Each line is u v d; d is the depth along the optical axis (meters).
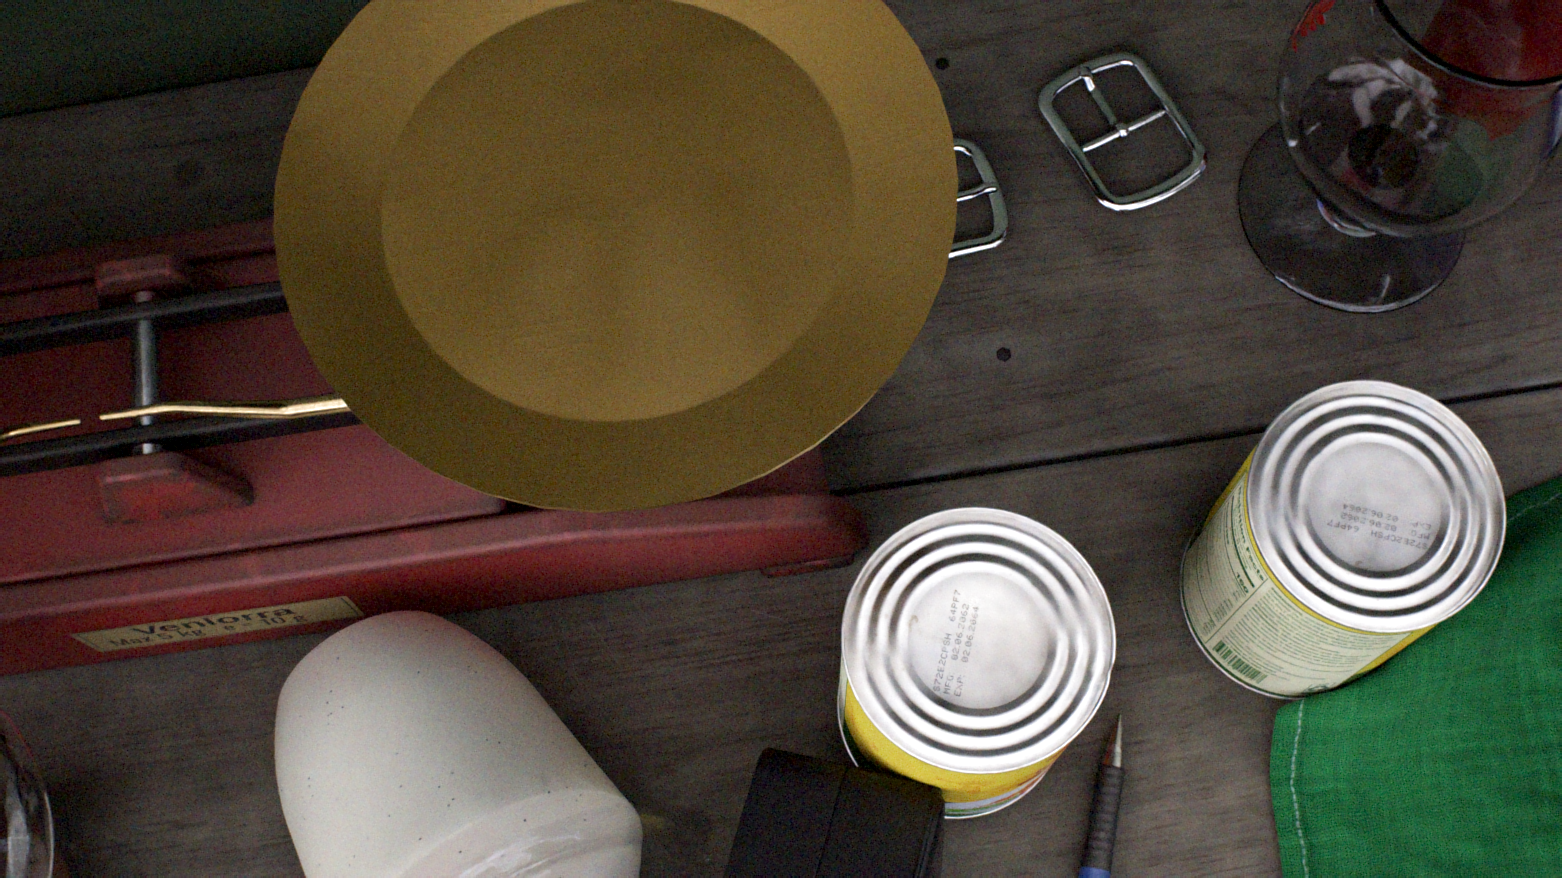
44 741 0.584
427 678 0.509
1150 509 0.604
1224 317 0.628
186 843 0.572
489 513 0.534
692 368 0.445
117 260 0.522
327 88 0.464
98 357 0.552
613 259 0.455
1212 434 0.616
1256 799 0.571
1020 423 0.616
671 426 0.438
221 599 0.533
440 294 0.453
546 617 0.596
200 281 0.535
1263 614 0.519
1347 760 0.569
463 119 0.470
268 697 0.588
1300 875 0.560
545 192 0.462
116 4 0.617
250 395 0.547
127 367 0.551
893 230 0.452
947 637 0.492
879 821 0.503
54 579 0.527
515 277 0.454
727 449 0.431
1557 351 0.622
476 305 0.452
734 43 0.476
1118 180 0.647
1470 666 0.567
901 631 0.492
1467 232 0.638
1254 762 0.575
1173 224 0.641
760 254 0.455
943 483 0.609
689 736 0.582
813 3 0.473
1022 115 0.657
